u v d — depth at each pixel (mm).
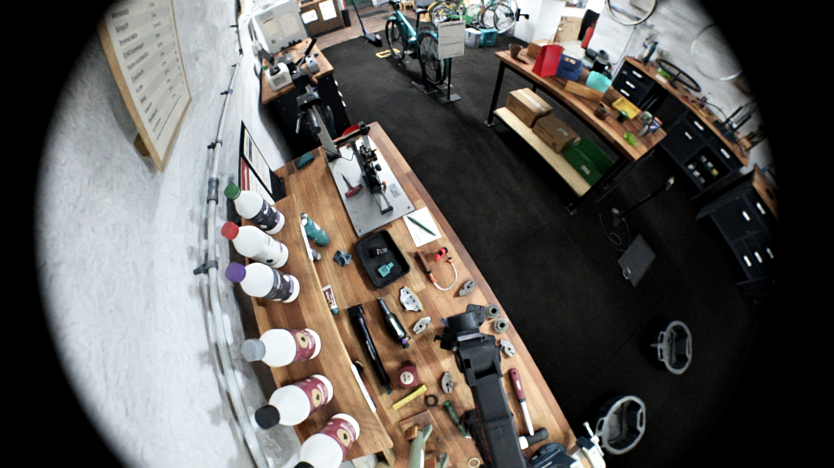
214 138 629
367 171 870
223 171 688
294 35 2148
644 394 961
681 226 1482
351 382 350
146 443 96
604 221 1639
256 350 232
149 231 249
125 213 191
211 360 299
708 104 1200
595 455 343
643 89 1638
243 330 469
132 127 212
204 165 529
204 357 281
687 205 1567
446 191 1919
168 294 260
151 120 225
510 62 1445
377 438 300
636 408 862
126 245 185
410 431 501
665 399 881
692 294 1182
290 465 318
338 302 778
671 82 1334
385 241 863
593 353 1208
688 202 1580
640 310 1259
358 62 3261
